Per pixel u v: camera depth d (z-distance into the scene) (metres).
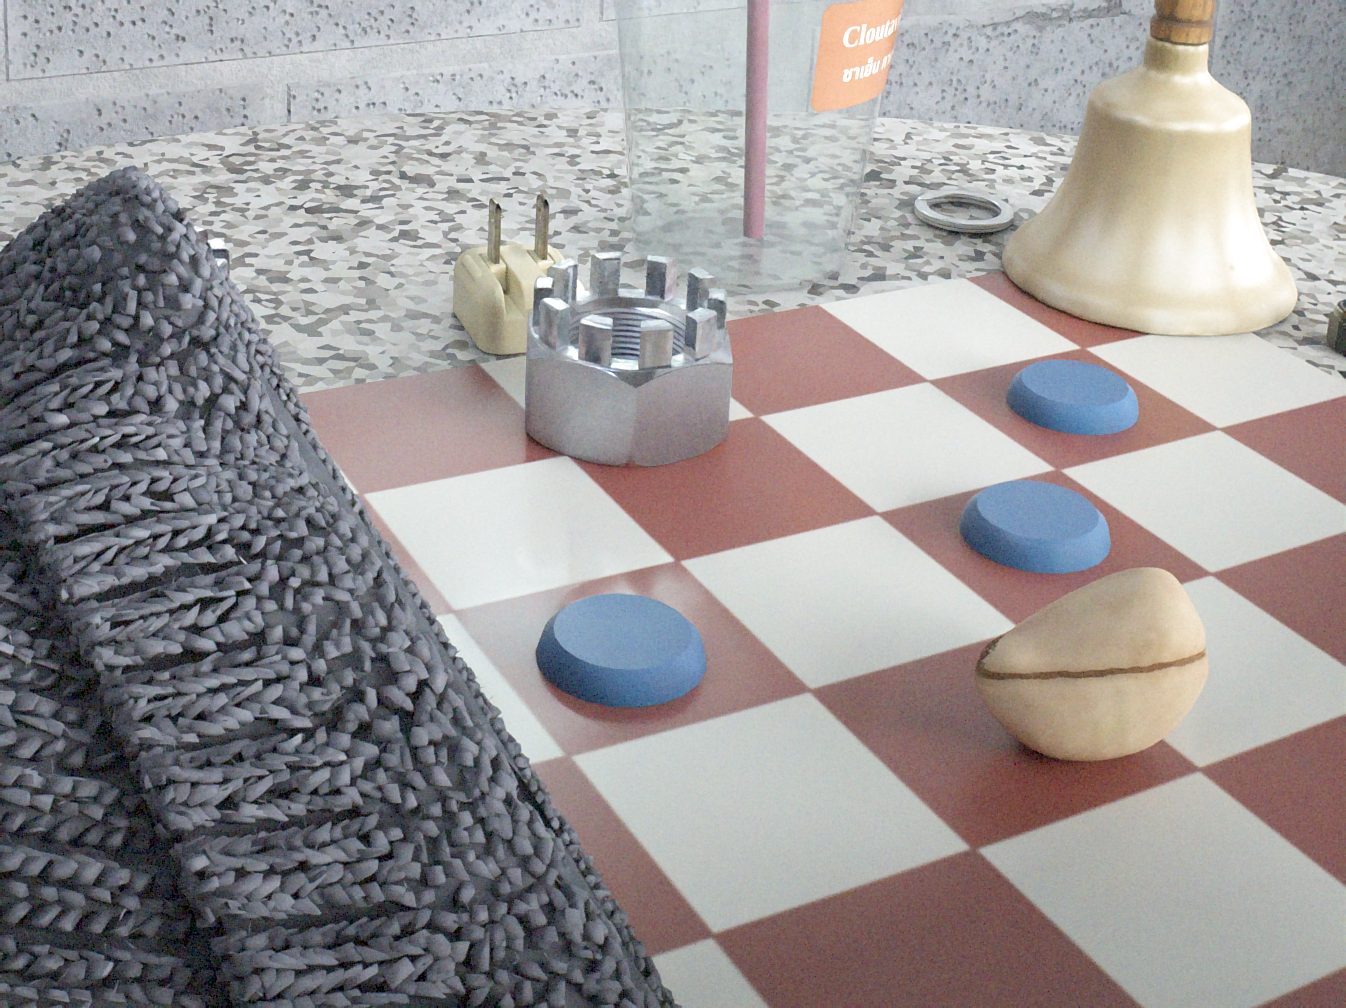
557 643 0.367
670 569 0.404
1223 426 0.472
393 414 0.466
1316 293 0.554
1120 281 0.530
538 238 0.517
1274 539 0.420
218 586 0.220
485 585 0.396
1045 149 0.669
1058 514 0.417
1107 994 0.287
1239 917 0.304
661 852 0.318
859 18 0.519
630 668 0.359
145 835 0.201
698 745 0.347
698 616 0.387
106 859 0.197
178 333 0.256
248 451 0.245
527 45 1.350
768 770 0.340
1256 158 1.684
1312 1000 0.285
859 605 0.393
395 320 0.518
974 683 0.367
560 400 0.447
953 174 0.642
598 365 0.441
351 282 0.541
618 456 0.443
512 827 0.207
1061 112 1.573
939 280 0.556
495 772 0.214
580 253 0.567
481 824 0.206
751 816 0.328
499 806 0.207
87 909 0.192
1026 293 0.548
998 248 0.581
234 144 0.645
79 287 0.265
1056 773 0.340
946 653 0.377
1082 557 0.407
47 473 0.237
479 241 0.573
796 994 0.287
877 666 0.372
